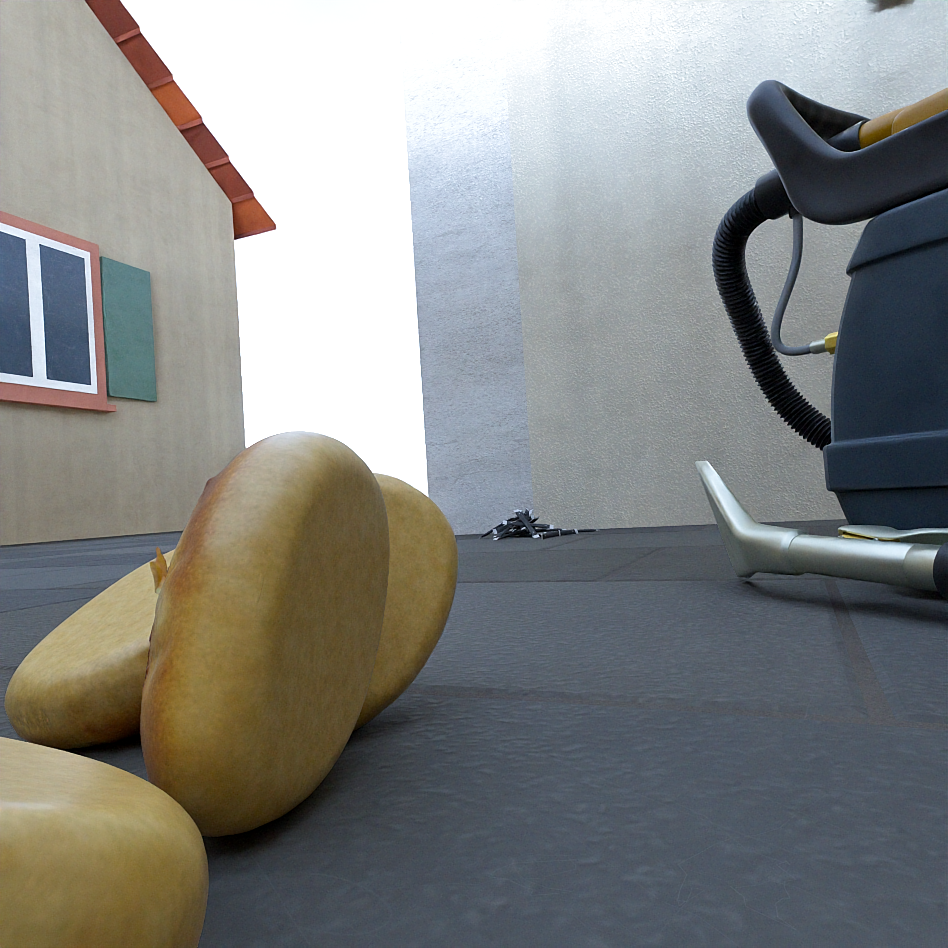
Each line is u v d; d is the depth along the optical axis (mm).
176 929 110
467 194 1899
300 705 193
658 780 212
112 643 277
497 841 180
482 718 281
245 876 172
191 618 178
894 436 497
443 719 283
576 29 1782
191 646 176
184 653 176
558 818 191
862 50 1530
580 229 1772
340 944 143
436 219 1937
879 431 506
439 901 155
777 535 509
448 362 1918
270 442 208
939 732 240
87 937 99
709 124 1651
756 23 1614
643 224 1709
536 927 144
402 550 289
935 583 399
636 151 1718
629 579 698
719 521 612
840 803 191
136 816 114
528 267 1827
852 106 1535
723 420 1631
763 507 1595
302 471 200
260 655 177
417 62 1964
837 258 1542
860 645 375
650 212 1703
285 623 185
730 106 1634
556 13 1804
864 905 146
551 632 449
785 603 507
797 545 493
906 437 488
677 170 1679
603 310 1747
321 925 150
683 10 1679
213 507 192
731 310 766
